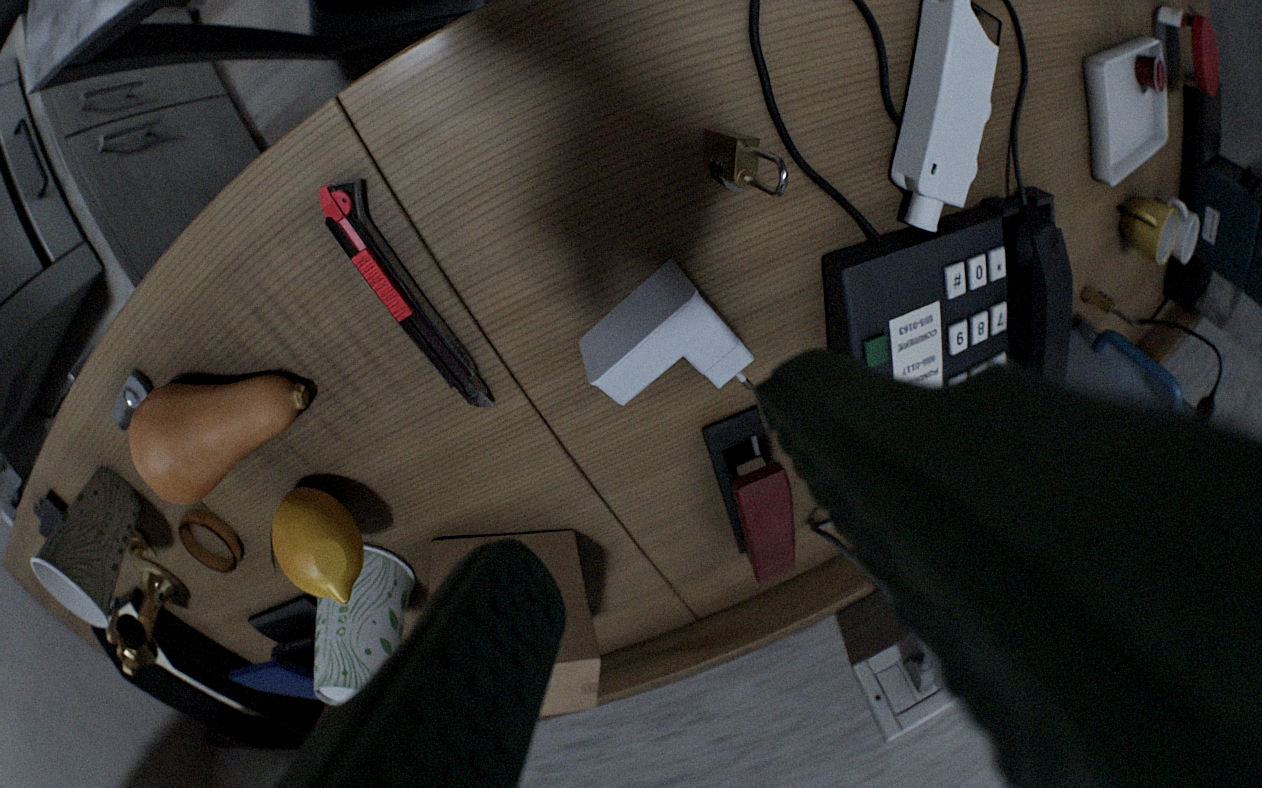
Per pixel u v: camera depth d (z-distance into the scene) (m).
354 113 0.165
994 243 0.241
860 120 0.212
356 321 0.219
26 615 0.240
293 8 0.648
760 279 0.256
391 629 0.281
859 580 0.429
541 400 0.270
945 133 0.192
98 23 0.102
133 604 0.277
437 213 0.200
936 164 0.203
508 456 0.289
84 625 0.321
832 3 0.173
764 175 0.222
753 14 0.171
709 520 0.368
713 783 0.353
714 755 0.376
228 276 0.185
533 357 0.254
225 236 0.174
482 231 0.210
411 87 0.166
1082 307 0.343
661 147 0.205
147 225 0.429
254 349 0.211
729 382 0.292
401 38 0.770
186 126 0.529
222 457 0.192
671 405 0.292
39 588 0.263
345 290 0.209
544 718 0.454
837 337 0.268
